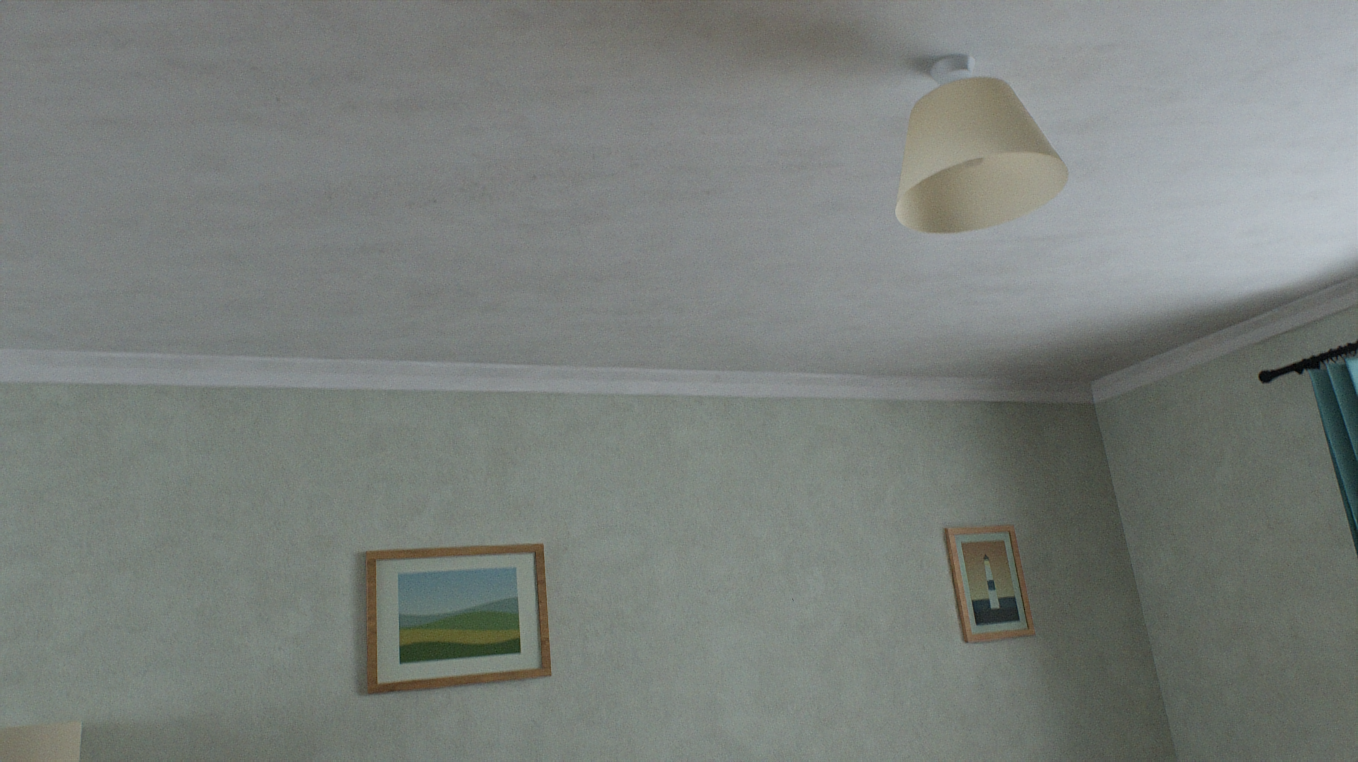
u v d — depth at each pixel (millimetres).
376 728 2855
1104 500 4258
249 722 2733
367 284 2549
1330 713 3411
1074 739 3805
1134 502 4201
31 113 1707
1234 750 3741
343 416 3098
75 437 2784
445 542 3100
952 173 1929
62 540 2693
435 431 3198
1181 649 3968
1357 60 1979
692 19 1647
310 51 1625
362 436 3101
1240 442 3755
